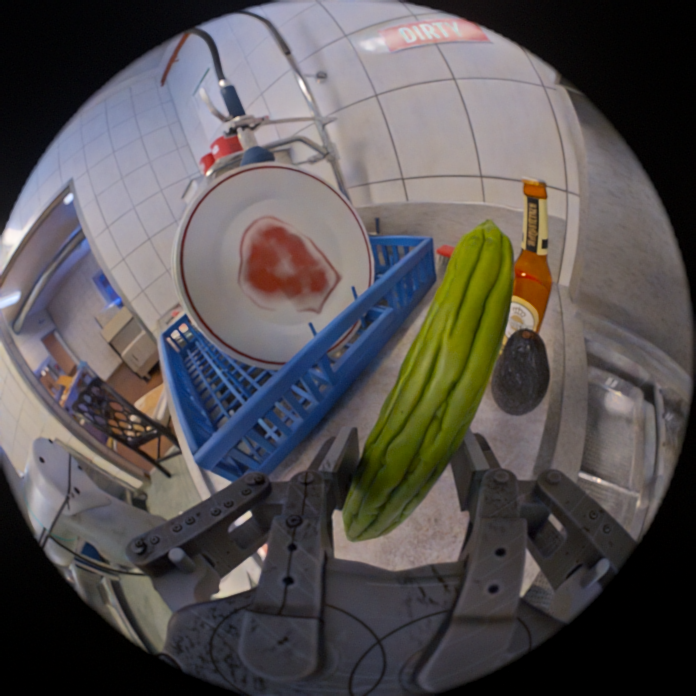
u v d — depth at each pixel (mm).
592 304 219
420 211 449
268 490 62
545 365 138
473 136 236
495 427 193
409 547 140
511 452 167
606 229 117
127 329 2027
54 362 1591
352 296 355
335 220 319
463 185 342
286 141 332
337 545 159
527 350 141
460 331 66
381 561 137
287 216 274
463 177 328
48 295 1489
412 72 163
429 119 258
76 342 2534
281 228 271
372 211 536
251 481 62
